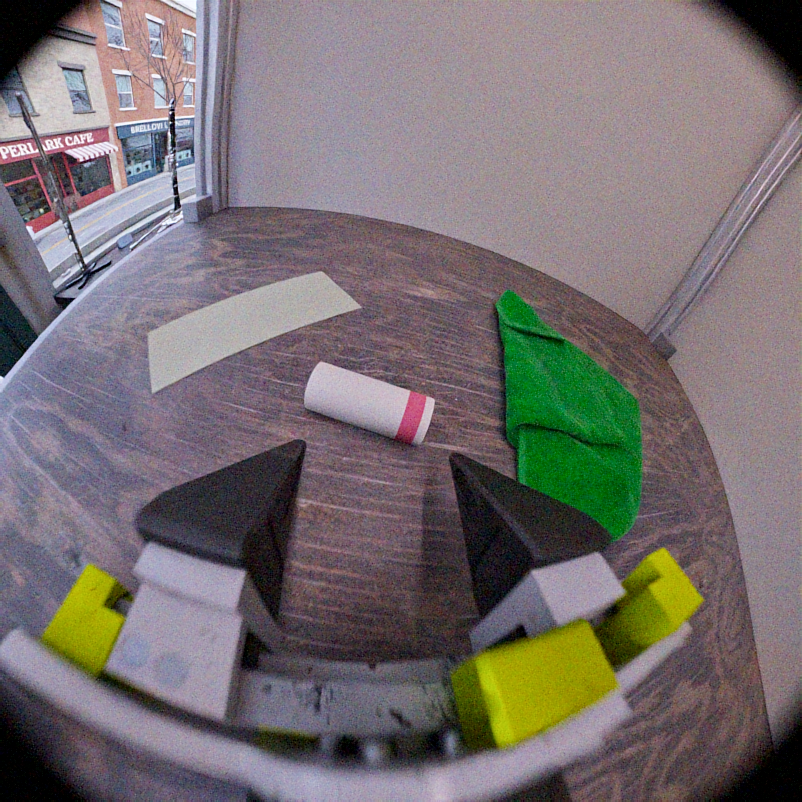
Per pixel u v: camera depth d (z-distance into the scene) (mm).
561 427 143
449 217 331
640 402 225
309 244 246
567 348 224
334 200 320
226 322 153
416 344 180
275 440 118
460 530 112
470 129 218
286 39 93
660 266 292
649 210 225
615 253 310
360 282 214
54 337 97
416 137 237
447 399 157
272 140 230
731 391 207
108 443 85
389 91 180
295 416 128
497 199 296
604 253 317
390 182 295
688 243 230
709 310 250
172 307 152
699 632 70
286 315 169
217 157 224
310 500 106
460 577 99
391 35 105
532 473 134
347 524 104
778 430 109
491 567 60
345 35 101
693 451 211
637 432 187
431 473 127
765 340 133
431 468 128
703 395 271
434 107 197
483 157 249
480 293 254
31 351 81
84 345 108
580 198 260
